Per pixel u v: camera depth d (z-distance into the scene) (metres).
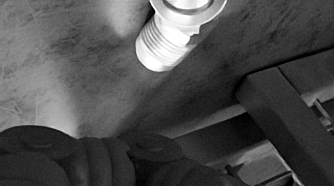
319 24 0.527
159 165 0.127
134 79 0.428
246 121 0.549
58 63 0.366
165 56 0.371
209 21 0.346
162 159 0.127
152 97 0.462
